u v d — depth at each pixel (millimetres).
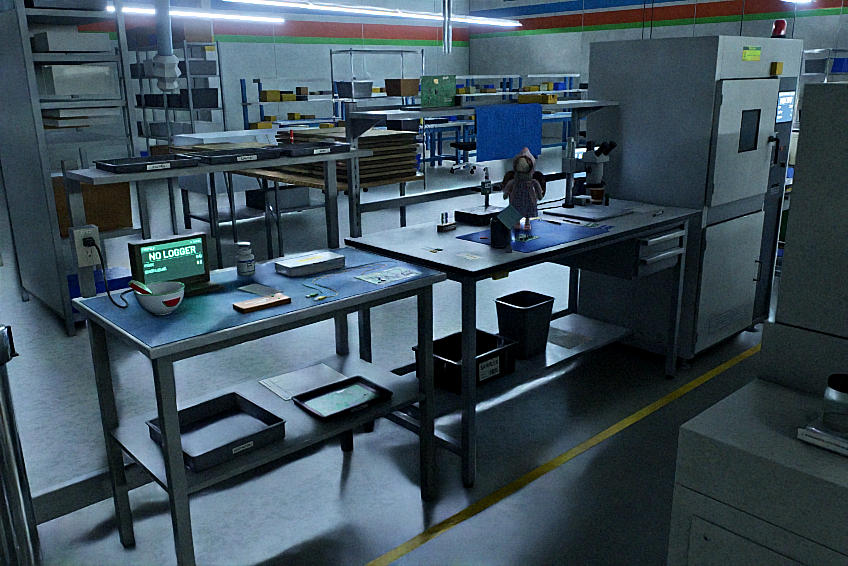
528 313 3427
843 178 1253
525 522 2614
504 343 3392
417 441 3206
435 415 2974
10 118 4642
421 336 2574
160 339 1906
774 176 4129
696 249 3704
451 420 3396
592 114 4006
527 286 5520
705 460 1223
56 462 3077
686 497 1265
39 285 4931
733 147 3653
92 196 4587
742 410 1301
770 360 1412
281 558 2439
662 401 3556
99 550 2496
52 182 4611
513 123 3223
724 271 3889
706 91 3505
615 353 4175
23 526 1769
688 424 1253
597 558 2414
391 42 17904
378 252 2911
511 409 3497
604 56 3880
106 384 2352
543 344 3587
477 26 19332
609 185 4014
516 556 2430
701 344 3874
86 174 2076
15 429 1716
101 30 13402
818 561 1111
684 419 3369
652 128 3754
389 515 2669
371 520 2640
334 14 16662
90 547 2513
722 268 3865
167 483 2030
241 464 2160
